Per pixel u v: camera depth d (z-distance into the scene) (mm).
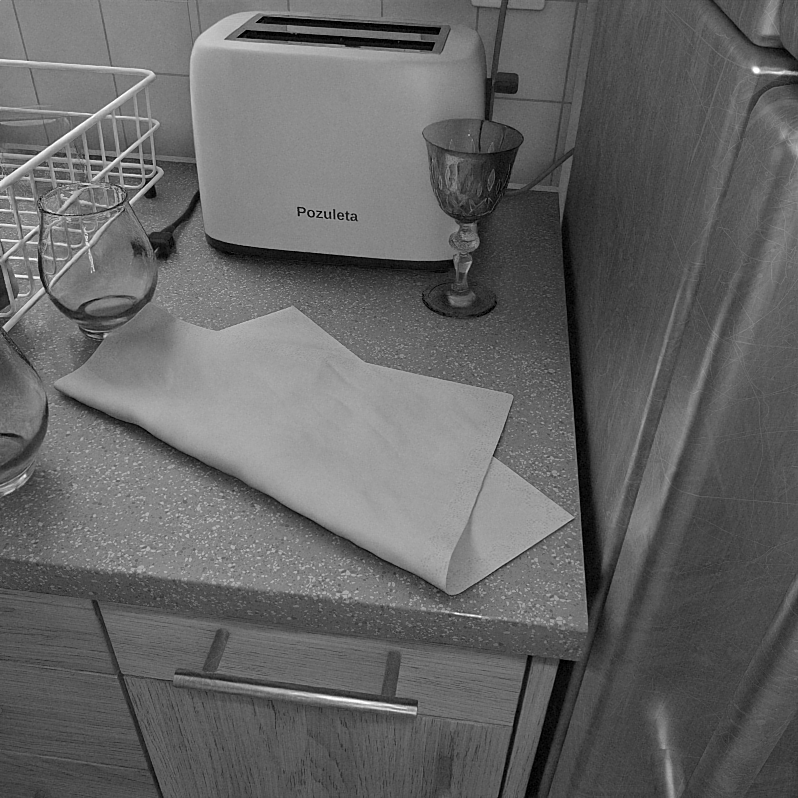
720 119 298
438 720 571
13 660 595
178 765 665
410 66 625
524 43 814
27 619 558
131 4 840
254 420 539
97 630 555
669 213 367
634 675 394
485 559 460
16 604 548
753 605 351
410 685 548
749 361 275
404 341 644
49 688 613
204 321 658
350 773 636
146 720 625
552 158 884
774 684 290
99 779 700
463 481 511
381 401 575
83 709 626
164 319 636
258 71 639
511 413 573
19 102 922
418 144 657
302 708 584
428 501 494
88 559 452
